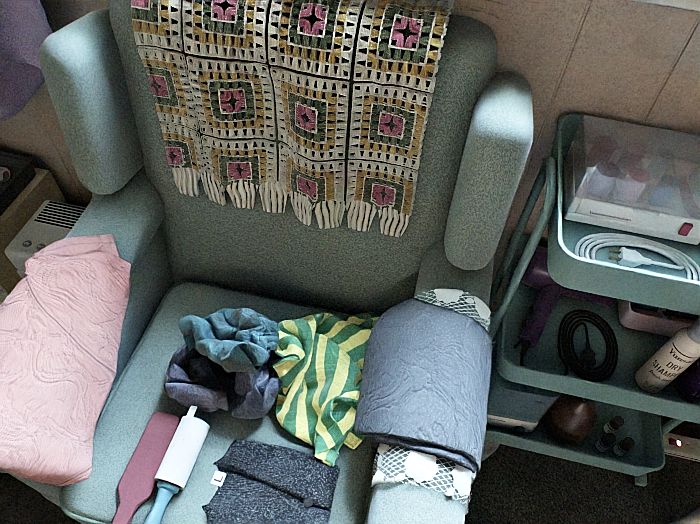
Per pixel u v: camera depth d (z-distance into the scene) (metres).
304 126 0.772
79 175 0.866
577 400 1.132
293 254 0.997
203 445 0.868
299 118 0.769
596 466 1.175
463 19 0.727
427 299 0.831
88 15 0.795
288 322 0.914
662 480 1.278
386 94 0.727
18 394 0.714
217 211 0.968
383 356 0.801
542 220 0.766
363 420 0.777
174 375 0.865
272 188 0.886
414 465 0.667
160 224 1.036
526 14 0.779
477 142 0.672
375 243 0.931
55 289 0.788
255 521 0.781
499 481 1.269
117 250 0.876
